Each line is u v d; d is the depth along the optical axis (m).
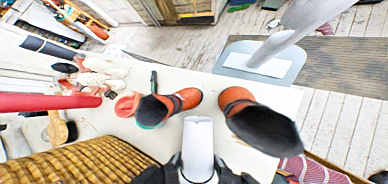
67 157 0.126
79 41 1.908
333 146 0.504
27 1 1.320
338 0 0.151
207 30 0.997
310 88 0.601
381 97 0.499
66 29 1.646
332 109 0.544
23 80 1.053
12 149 0.283
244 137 0.065
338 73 0.577
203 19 0.857
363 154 0.466
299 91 0.128
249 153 0.126
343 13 0.661
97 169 0.118
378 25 0.585
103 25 1.645
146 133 0.183
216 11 0.829
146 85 0.218
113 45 1.491
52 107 0.174
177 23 1.132
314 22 0.182
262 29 0.811
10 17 1.270
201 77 0.180
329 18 0.177
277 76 0.415
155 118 0.097
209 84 0.171
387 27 0.570
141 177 0.071
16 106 0.141
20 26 1.489
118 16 1.422
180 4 0.875
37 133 0.306
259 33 0.810
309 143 0.534
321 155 0.507
